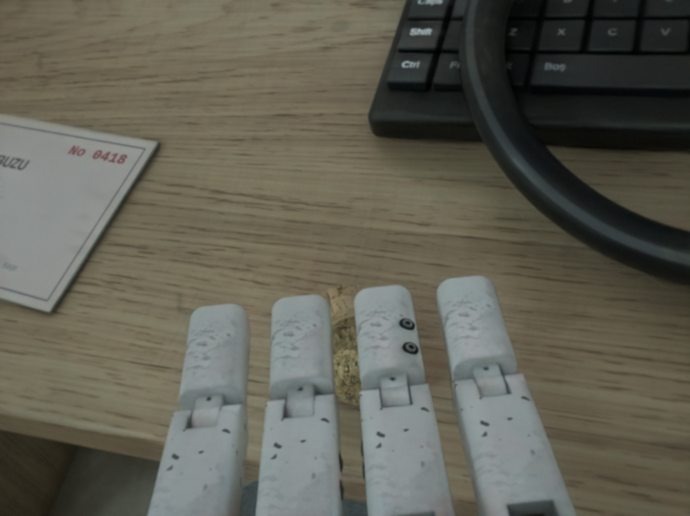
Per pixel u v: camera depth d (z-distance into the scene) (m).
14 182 0.387
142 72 0.415
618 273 0.290
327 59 0.388
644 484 0.249
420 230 0.320
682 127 0.300
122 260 0.348
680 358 0.268
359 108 0.365
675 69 0.307
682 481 0.247
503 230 0.311
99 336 0.329
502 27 0.319
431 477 0.151
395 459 0.156
